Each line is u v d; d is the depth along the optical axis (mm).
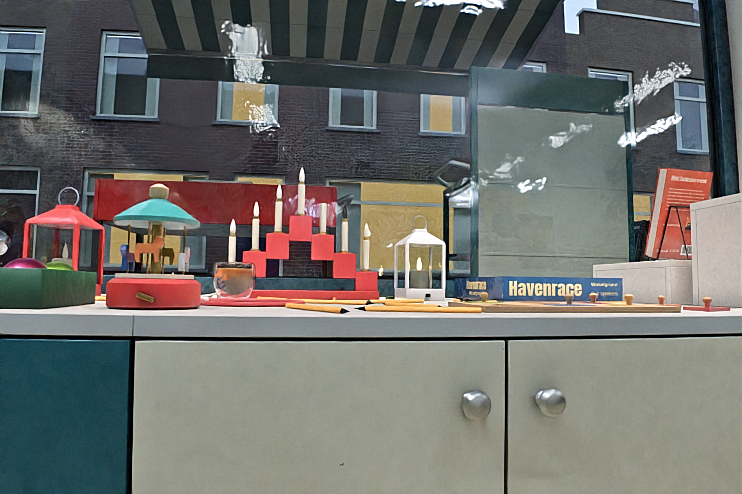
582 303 838
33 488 509
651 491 608
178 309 639
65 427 518
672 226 1235
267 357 554
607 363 611
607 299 1087
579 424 600
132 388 545
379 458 563
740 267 905
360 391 566
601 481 599
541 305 728
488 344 591
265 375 552
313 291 1190
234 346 550
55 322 524
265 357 553
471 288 1217
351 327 569
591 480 597
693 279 1022
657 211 1232
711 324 636
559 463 593
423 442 572
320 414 558
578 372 604
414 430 571
